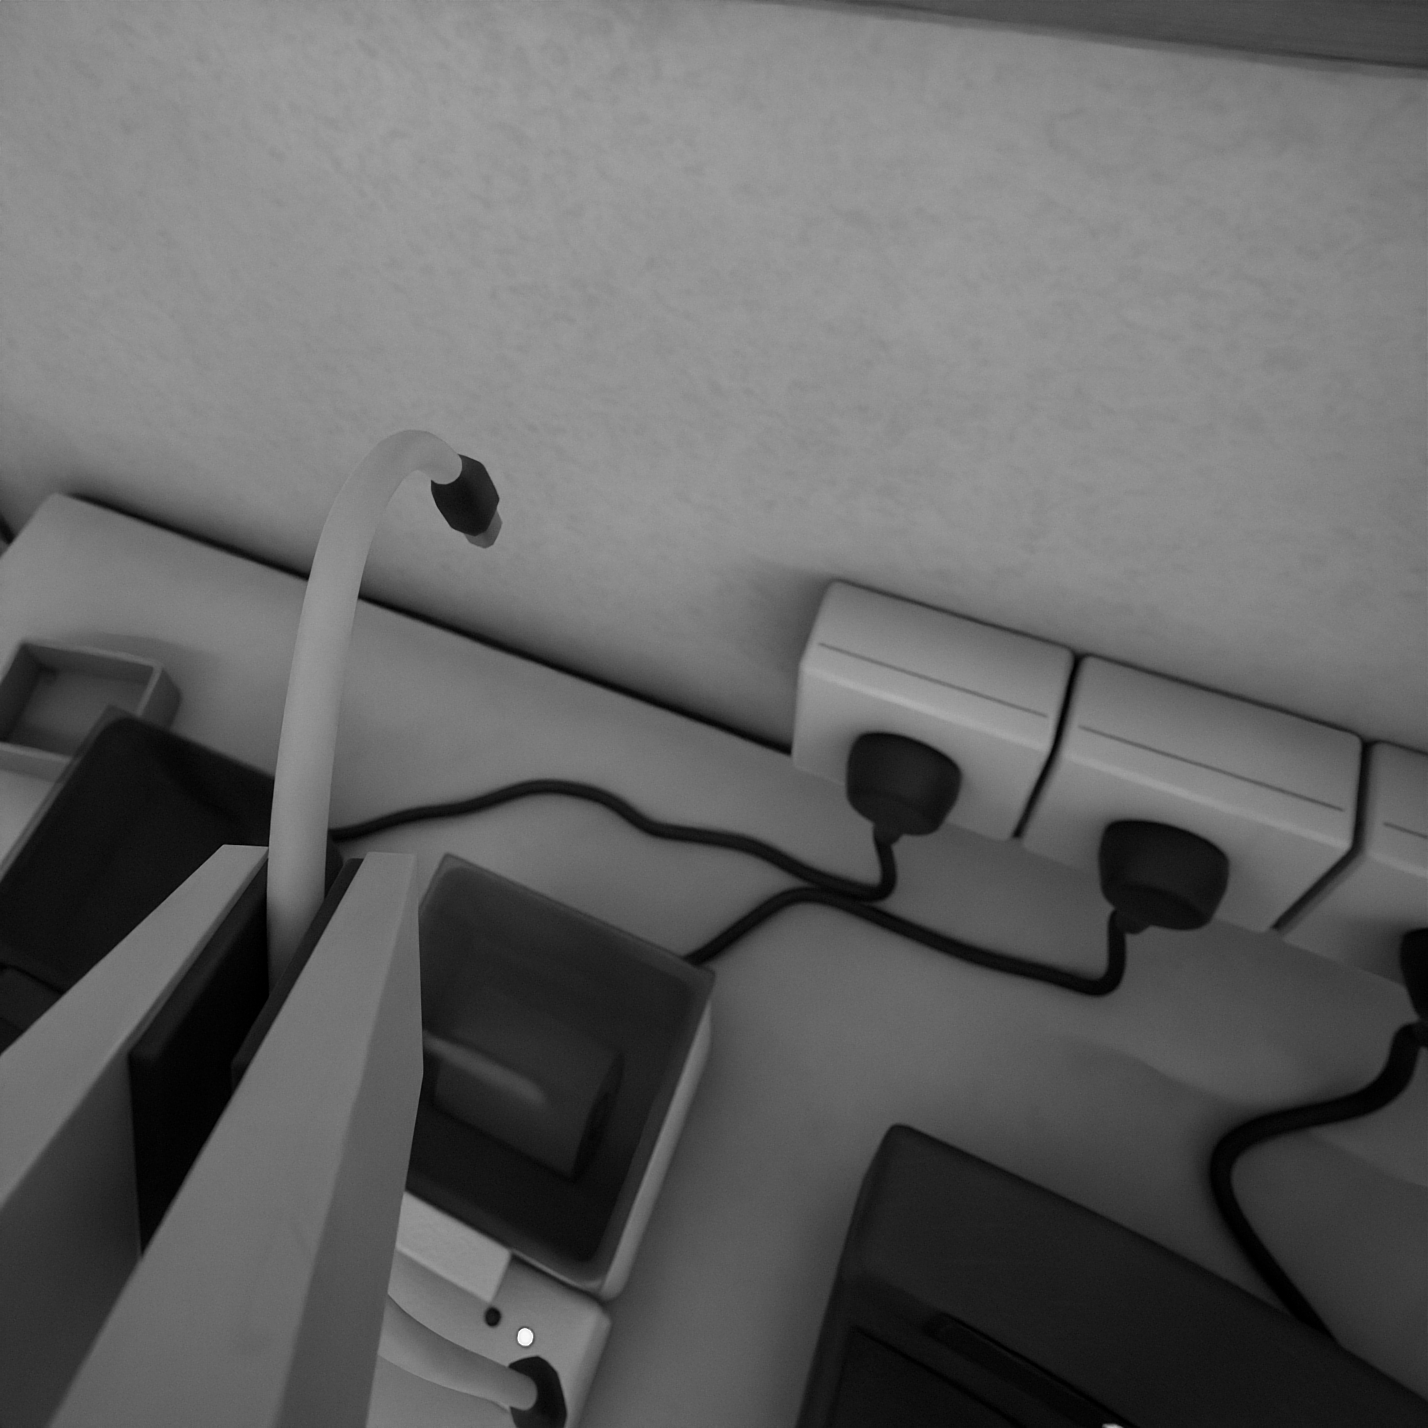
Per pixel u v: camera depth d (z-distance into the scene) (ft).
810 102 1.067
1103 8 0.854
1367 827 1.284
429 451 0.493
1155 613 1.350
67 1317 0.251
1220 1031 1.591
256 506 2.223
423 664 2.129
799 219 1.167
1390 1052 1.459
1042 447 1.244
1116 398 1.155
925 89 1.008
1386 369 1.004
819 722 1.577
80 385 2.176
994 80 0.975
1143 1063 1.585
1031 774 1.442
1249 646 1.320
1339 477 1.104
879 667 1.484
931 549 1.444
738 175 1.161
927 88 1.007
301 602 2.253
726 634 1.802
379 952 0.317
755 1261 1.534
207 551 2.363
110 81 1.489
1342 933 1.393
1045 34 0.928
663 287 1.318
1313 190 0.922
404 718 2.074
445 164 1.330
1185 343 1.075
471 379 1.611
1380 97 0.852
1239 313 1.028
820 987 1.712
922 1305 1.244
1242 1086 1.552
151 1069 0.280
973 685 1.449
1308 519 1.156
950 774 1.489
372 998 0.295
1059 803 1.460
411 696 2.097
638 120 1.166
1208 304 1.035
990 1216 1.251
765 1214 1.563
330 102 1.340
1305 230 0.948
